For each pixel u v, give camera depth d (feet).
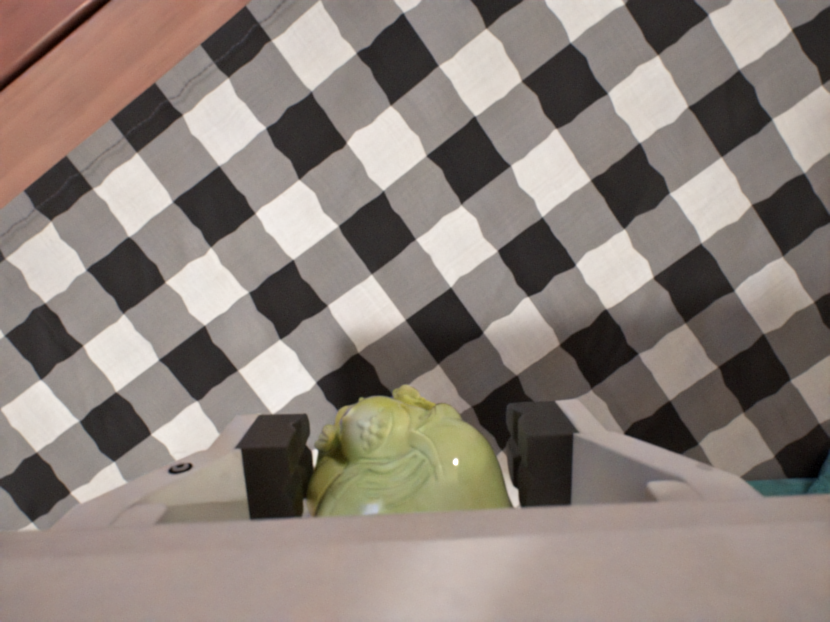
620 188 0.667
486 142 0.659
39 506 0.727
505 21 0.640
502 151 0.661
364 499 0.266
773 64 0.646
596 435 0.260
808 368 0.697
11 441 0.714
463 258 0.679
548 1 0.637
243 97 0.653
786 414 0.706
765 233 0.674
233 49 0.646
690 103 0.653
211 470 0.248
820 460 0.714
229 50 0.646
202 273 0.683
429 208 0.671
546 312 0.688
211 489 0.248
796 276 0.681
